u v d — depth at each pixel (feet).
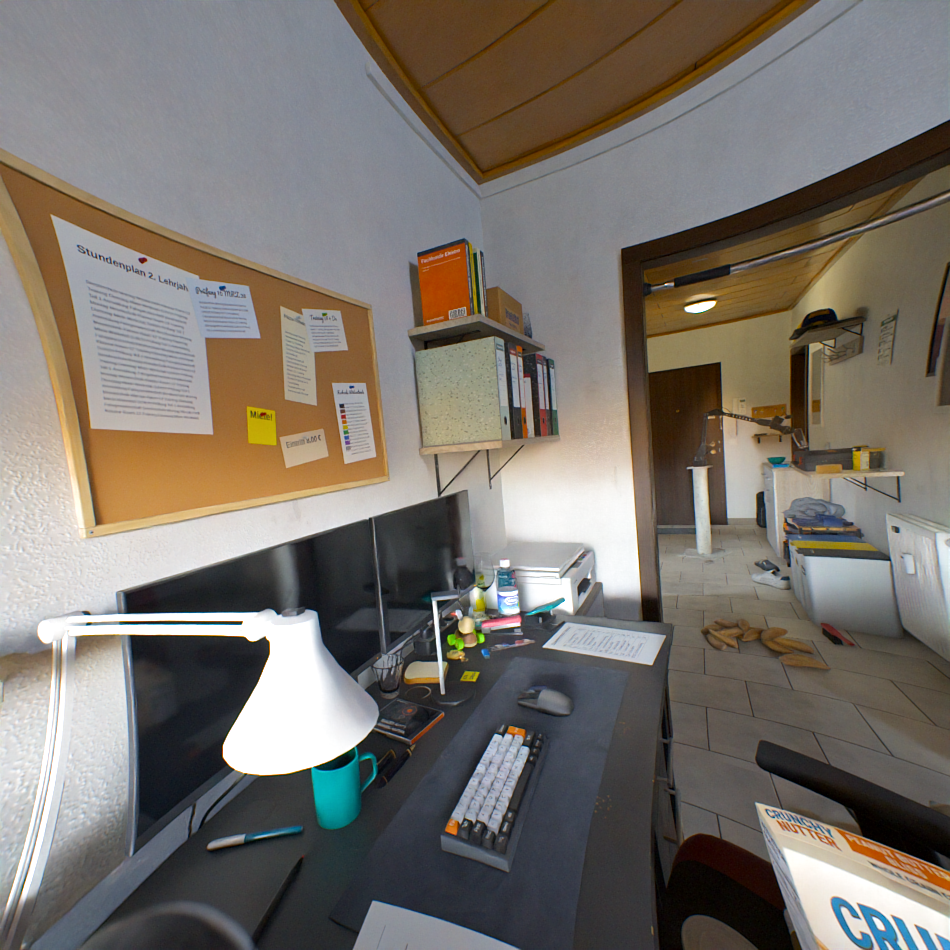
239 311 3.444
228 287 3.377
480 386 5.198
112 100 2.944
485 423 5.216
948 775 7.157
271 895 2.529
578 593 6.184
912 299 10.007
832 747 7.277
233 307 3.402
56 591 2.487
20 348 2.439
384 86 5.219
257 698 1.536
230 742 1.525
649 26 5.522
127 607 2.183
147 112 3.084
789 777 3.472
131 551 2.772
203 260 3.234
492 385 5.137
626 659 4.465
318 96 4.387
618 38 5.530
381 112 5.239
